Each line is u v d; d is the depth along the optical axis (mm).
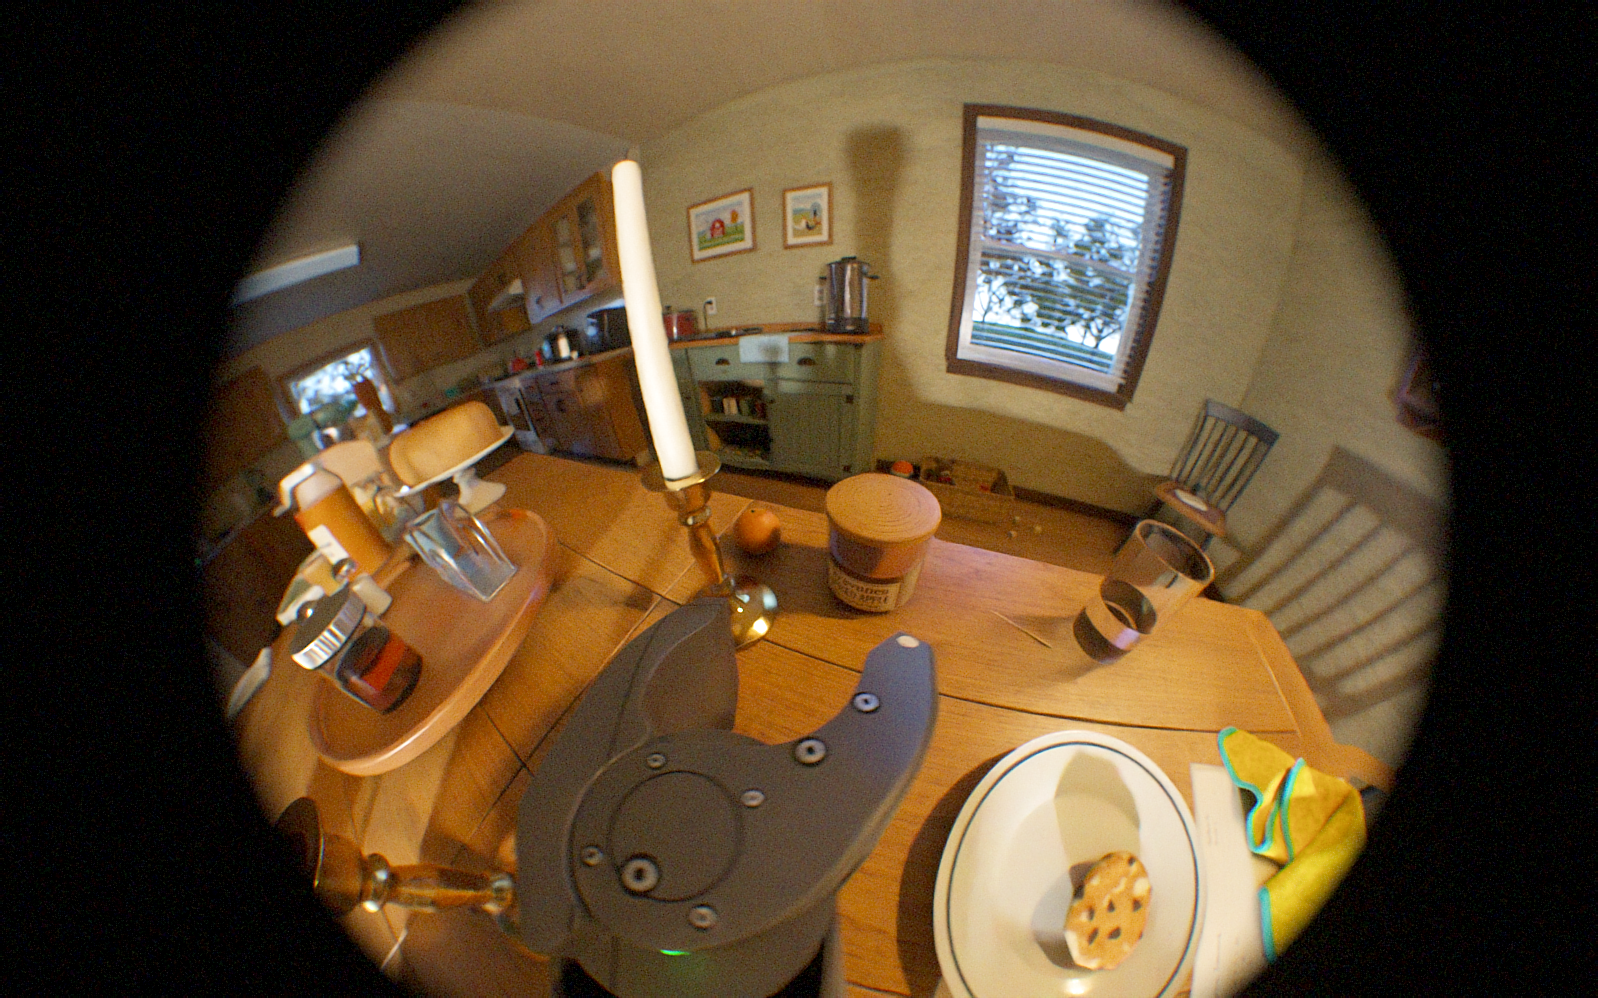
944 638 242
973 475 1781
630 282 105
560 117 593
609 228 1285
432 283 1588
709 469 175
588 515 393
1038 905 78
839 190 1112
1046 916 72
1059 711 177
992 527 1555
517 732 153
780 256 1425
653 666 78
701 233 1427
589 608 261
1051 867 93
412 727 102
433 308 1686
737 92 794
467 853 72
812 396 1450
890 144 892
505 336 2196
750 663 227
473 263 1730
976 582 291
